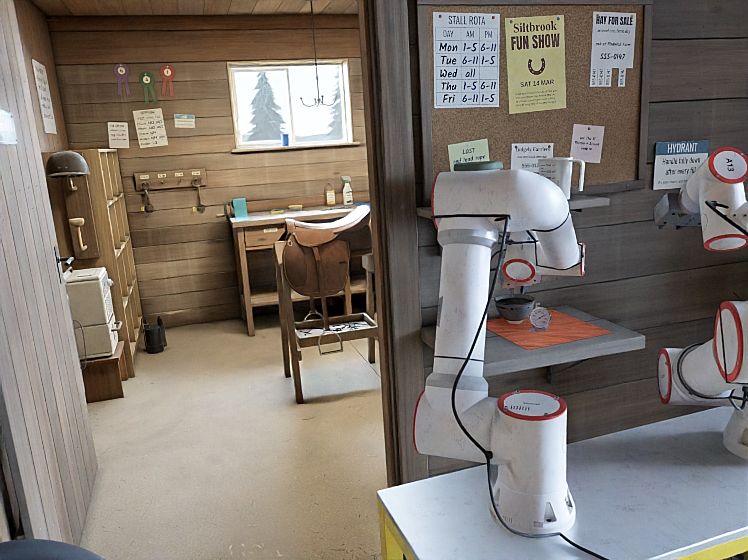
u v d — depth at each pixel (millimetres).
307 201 5204
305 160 5152
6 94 2118
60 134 4352
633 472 1208
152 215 4887
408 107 1675
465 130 1745
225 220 5061
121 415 3457
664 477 1185
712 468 1205
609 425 2135
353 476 2684
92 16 4486
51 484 2024
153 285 4998
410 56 1667
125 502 2593
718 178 1174
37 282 2198
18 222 2050
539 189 1093
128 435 3207
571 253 1343
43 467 1956
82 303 3538
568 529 1048
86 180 3692
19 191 2117
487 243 1128
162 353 4471
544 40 1759
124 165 4751
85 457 2623
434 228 1791
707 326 2176
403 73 1651
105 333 3609
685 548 987
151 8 4387
